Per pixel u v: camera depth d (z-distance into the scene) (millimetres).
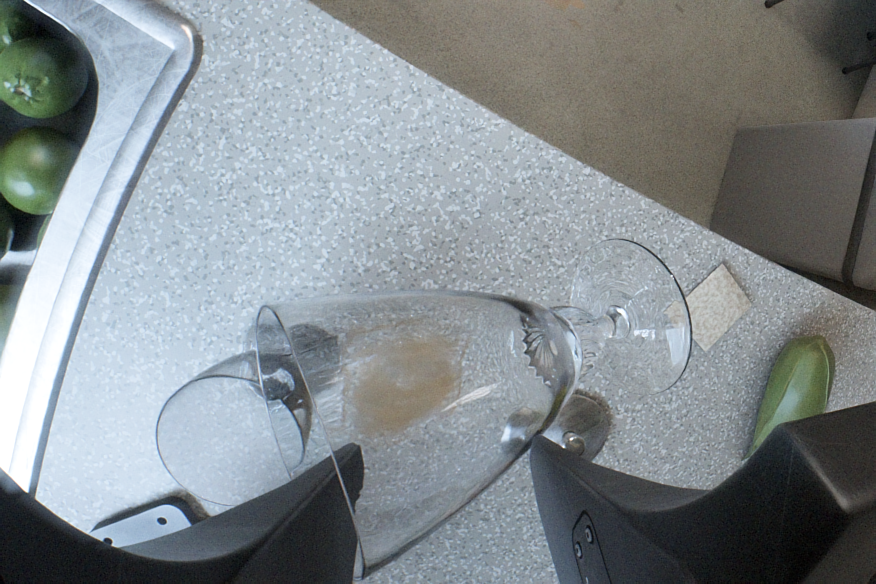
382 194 245
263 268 196
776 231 1157
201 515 154
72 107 174
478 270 286
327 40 217
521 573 293
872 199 955
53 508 93
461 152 277
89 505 109
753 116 1505
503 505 290
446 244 272
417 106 257
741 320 433
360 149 235
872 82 1813
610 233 350
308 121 213
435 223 267
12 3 118
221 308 178
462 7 940
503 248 298
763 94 1526
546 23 1076
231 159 183
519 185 304
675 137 1332
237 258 186
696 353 402
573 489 77
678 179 1345
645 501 63
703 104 1386
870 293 1334
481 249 288
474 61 970
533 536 303
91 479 113
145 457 137
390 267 248
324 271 221
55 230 112
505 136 296
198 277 170
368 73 235
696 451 403
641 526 57
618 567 60
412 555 241
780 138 1260
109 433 125
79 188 122
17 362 92
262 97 194
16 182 126
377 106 240
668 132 1317
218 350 175
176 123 160
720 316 410
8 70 117
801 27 1616
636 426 365
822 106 1696
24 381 93
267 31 192
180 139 162
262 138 195
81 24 117
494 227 293
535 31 1060
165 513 135
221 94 177
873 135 1006
